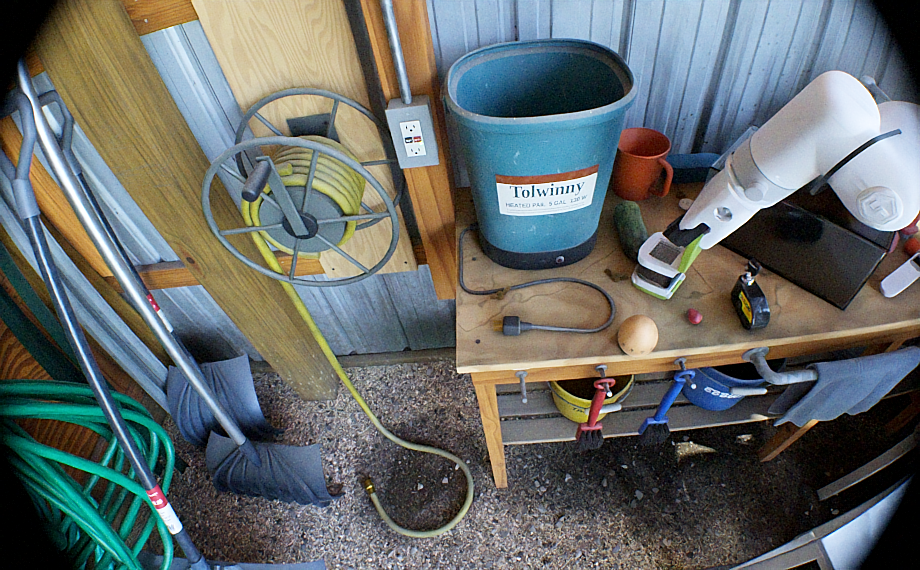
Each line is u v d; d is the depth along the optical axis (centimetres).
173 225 96.1
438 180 88.5
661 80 90.8
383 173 101.3
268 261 92.0
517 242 78.1
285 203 76.7
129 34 73.2
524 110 84.5
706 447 136.2
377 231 115.2
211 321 156.9
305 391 159.3
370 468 145.7
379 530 132.3
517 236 76.8
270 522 136.7
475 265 86.4
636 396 121.2
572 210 71.8
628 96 58.6
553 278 80.8
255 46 78.2
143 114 77.7
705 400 111.8
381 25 65.7
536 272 83.2
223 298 116.8
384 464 146.2
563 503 131.6
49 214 109.0
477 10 80.1
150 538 134.6
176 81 88.0
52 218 110.2
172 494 145.4
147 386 137.4
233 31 75.7
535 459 141.5
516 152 62.2
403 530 129.5
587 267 82.5
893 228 33.0
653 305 74.9
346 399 164.6
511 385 128.3
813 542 58.9
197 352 172.3
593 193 70.5
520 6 79.6
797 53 84.2
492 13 80.6
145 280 131.7
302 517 137.1
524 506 131.8
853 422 132.6
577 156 62.9
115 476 85.1
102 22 65.9
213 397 107.9
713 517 122.1
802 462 127.4
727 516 121.6
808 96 34.0
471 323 77.0
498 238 79.3
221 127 98.8
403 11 64.2
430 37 77.4
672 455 136.2
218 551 131.1
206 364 140.9
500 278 83.3
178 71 86.3
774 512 119.3
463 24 82.2
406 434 152.5
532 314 76.7
